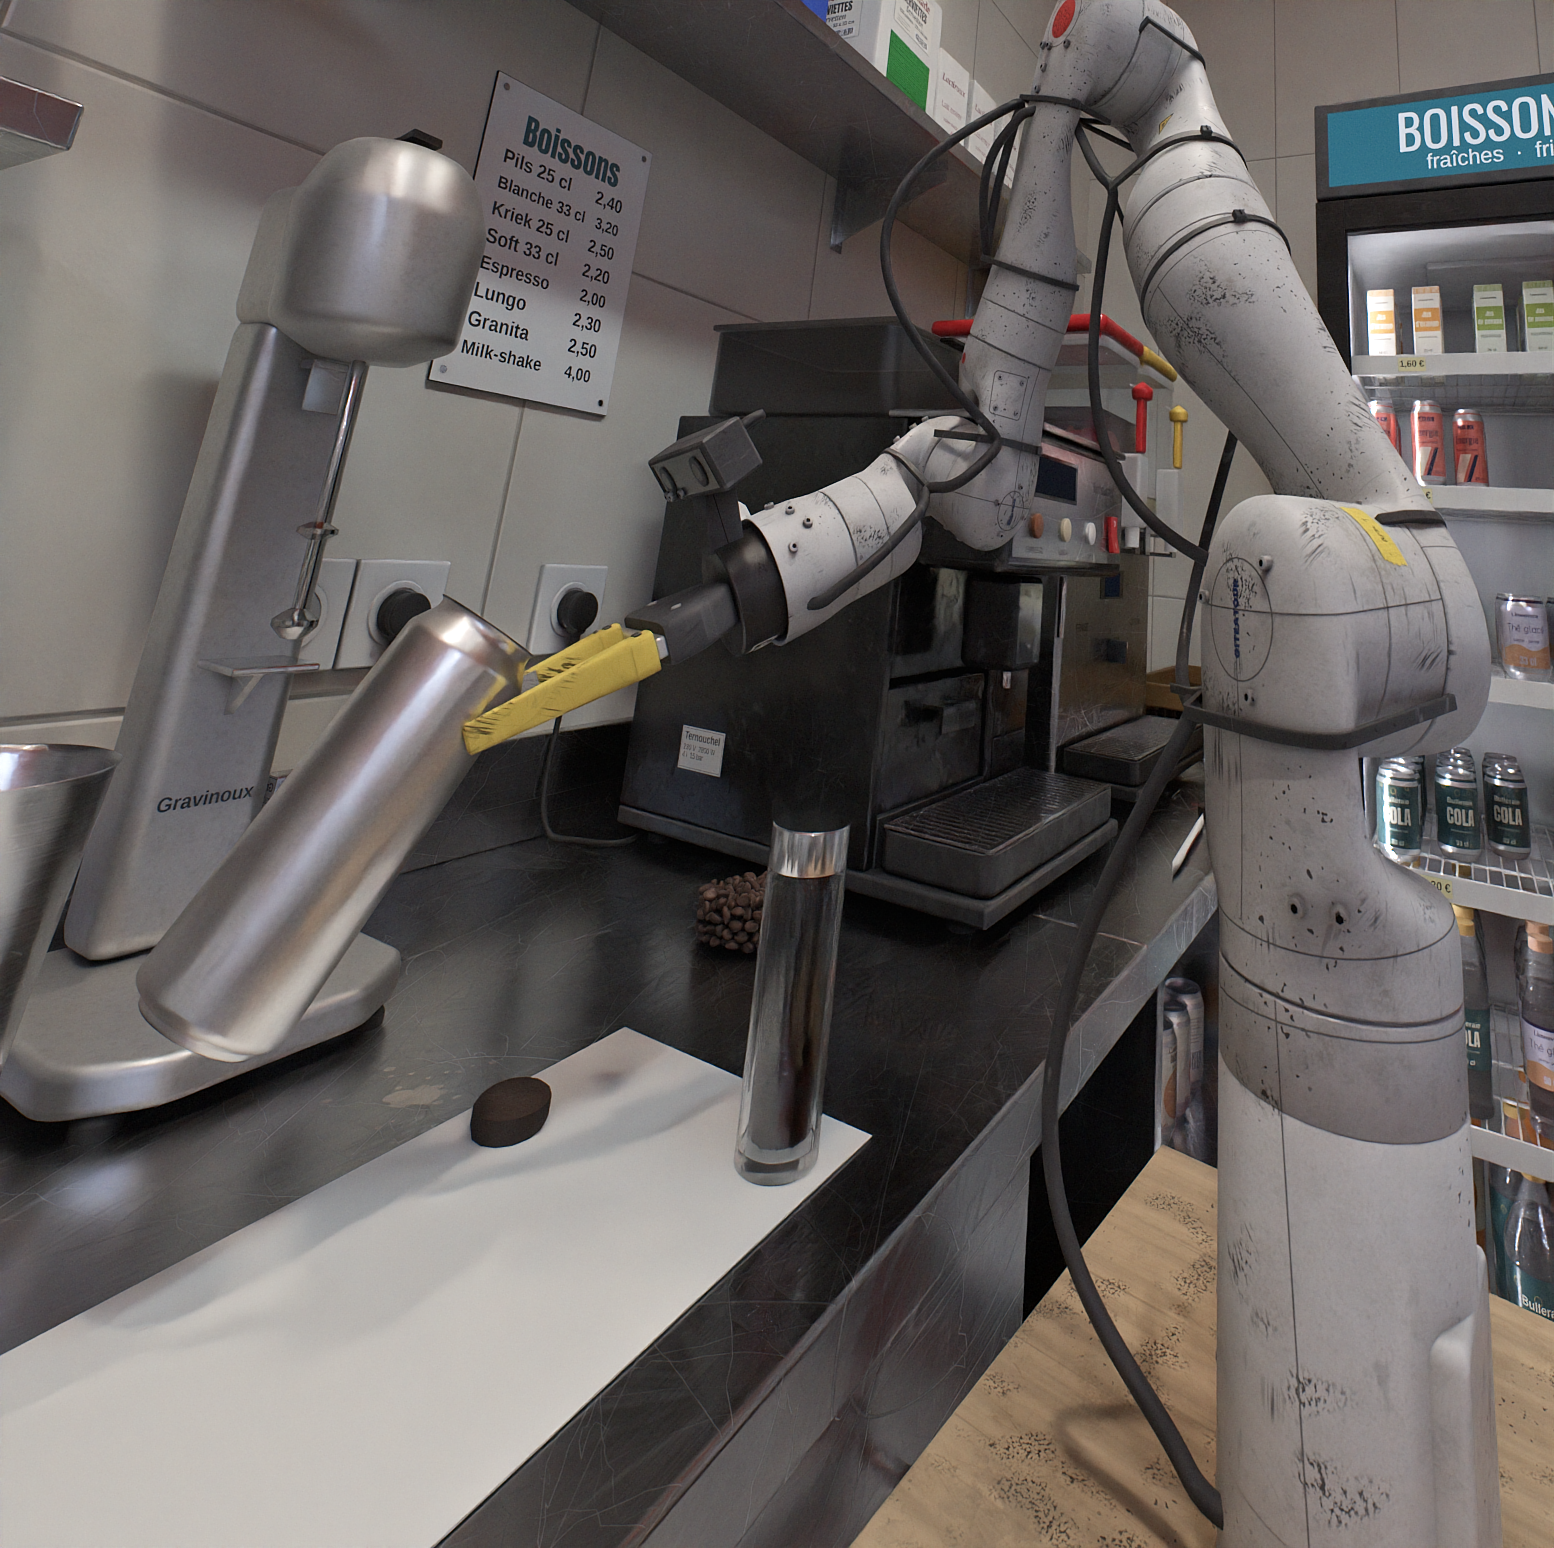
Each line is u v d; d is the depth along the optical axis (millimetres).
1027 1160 594
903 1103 534
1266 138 2356
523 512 948
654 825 922
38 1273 373
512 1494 304
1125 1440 355
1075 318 1362
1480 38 2178
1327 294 1573
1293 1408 287
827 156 1381
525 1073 533
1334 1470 278
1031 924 807
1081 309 2448
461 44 913
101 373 655
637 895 799
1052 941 775
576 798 963
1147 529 1460
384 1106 493
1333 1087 302
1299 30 2392
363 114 826
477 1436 321
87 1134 448
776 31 1048
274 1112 481
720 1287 394
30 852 388
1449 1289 291
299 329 602
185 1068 471
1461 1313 292
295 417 650
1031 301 643
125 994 520
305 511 652
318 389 649
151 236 685
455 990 618
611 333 1053
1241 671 356
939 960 722
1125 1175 893
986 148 1633
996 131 1692
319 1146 459
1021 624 906
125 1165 435
